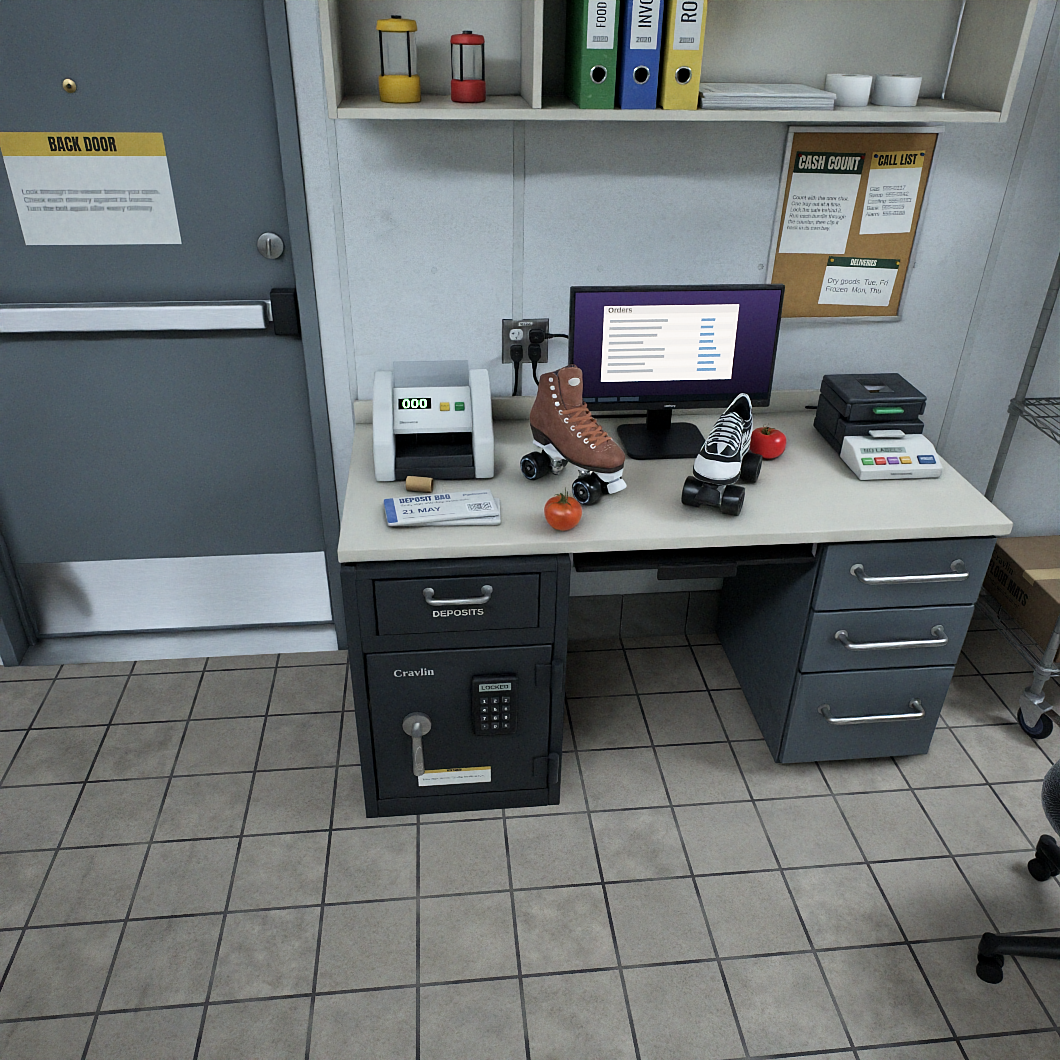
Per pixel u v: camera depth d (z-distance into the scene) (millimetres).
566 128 2084
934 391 2529
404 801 2189
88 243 2200
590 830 2187
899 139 2162
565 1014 1796
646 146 2122
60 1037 1740
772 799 2281
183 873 2062
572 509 1882
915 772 2367
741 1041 1757
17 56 1990
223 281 2279
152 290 2272
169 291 2278
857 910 2010
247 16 1996
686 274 2287
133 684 2607
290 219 2111
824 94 1861
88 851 2109
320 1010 1795
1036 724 2452
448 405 2107
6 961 1872
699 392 2204
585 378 2157
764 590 2386
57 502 2538
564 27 1969
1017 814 2252
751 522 1962
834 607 2078
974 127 2177
